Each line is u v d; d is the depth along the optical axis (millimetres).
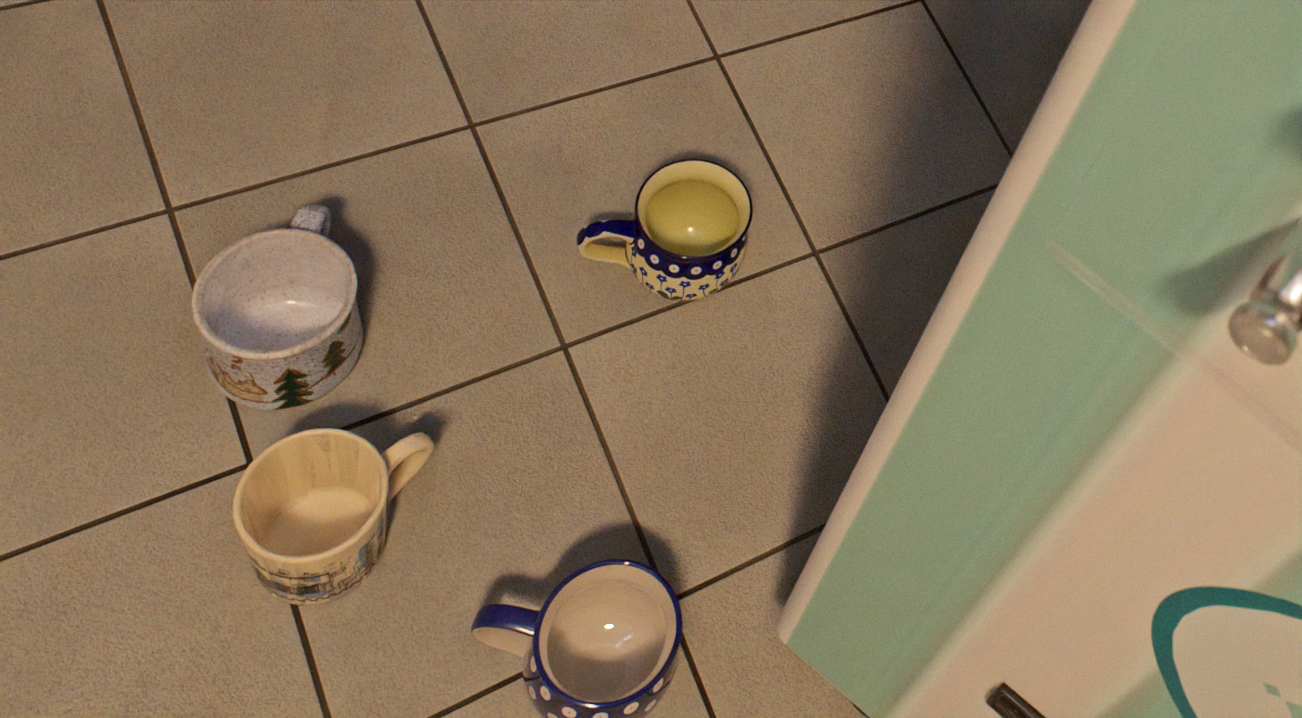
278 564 954
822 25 1407
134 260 1113
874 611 901
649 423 1153
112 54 1193
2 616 974
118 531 1016
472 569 1063
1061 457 678
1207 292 551
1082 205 561
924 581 837
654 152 1280
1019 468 705
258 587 1021
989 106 1411
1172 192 529
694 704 1057
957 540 785
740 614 1097
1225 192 513
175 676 982
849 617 928
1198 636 704
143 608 997
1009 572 774
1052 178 562
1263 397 570
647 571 1004
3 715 947
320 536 1042
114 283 1100
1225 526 637
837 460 1179
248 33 1234
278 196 1168
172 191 1147
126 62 1193
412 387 1118
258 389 1047
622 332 1186
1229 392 580
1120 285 578
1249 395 574
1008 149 1391
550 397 1142
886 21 1430
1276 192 499
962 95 1408
